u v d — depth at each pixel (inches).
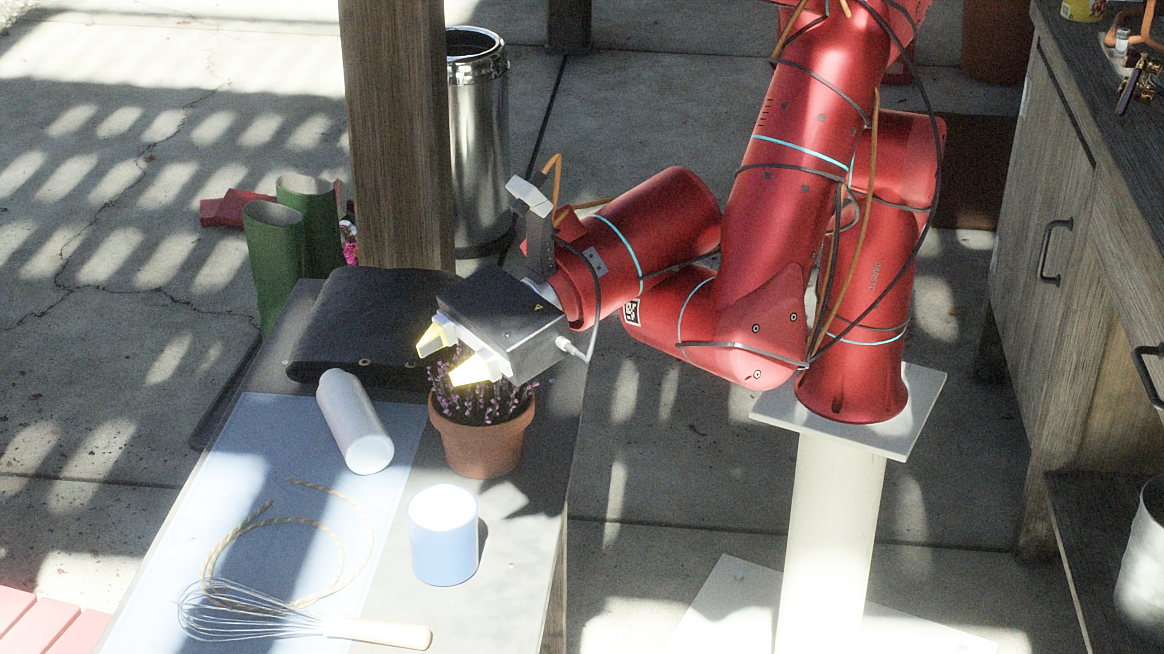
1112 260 81.74
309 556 67.62
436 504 67.07
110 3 200.80
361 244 91.89
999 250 113.45
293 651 62.28
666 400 118.81
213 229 143.53
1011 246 109.38
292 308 87.10
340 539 68.70
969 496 108.42
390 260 92.31
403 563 67.37
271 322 119.26
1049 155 98.99
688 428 115.45
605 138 163.80
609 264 55.04
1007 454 113.04
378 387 79.84
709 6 203.22
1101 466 97.66
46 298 131.54
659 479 109.68
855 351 73.84
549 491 72.17
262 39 189.49
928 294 134.40
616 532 104.24
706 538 103.80
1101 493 95.81
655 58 185.56
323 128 165.10
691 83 178.40
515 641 63.07
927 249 142.01
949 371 123.16
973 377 121.55
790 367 55.13
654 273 56.16
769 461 111.83
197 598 65.05
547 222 53.61
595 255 54.96
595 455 112.18
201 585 65.50
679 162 158.56
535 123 167.17
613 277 55.14
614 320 129.61
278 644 62.63
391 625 62.19
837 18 54.95
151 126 164.92
